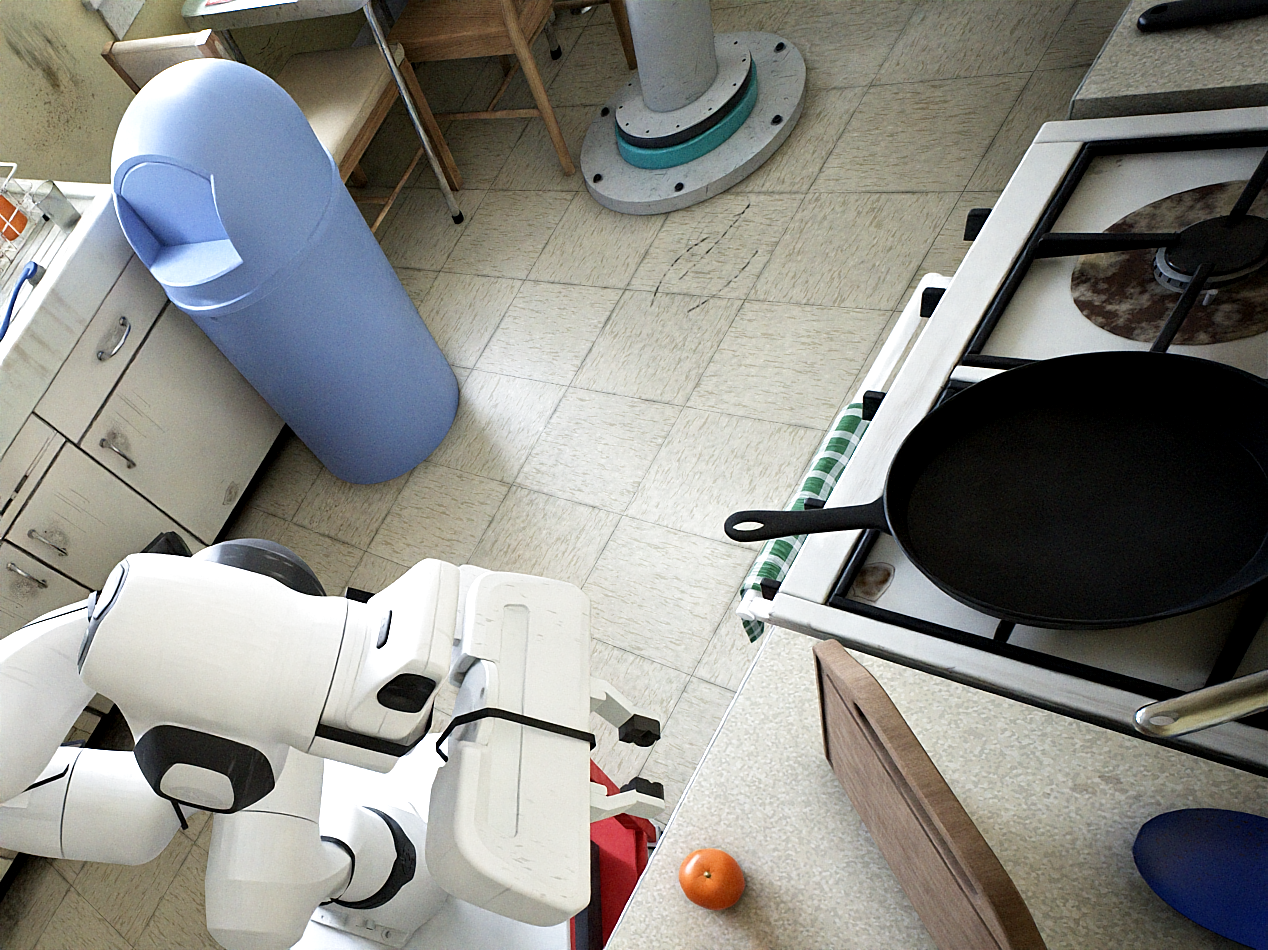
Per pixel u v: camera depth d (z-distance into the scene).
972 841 0.448
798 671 0.824
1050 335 0.857
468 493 2.231
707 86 2.175
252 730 0.443
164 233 1.846
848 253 1.974
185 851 2.230
